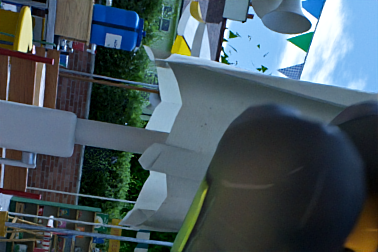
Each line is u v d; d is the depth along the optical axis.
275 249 0.050
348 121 0.064
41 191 11.200
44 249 8.534
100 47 10.996
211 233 0.053
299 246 0.050
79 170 11.142
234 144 0.052
